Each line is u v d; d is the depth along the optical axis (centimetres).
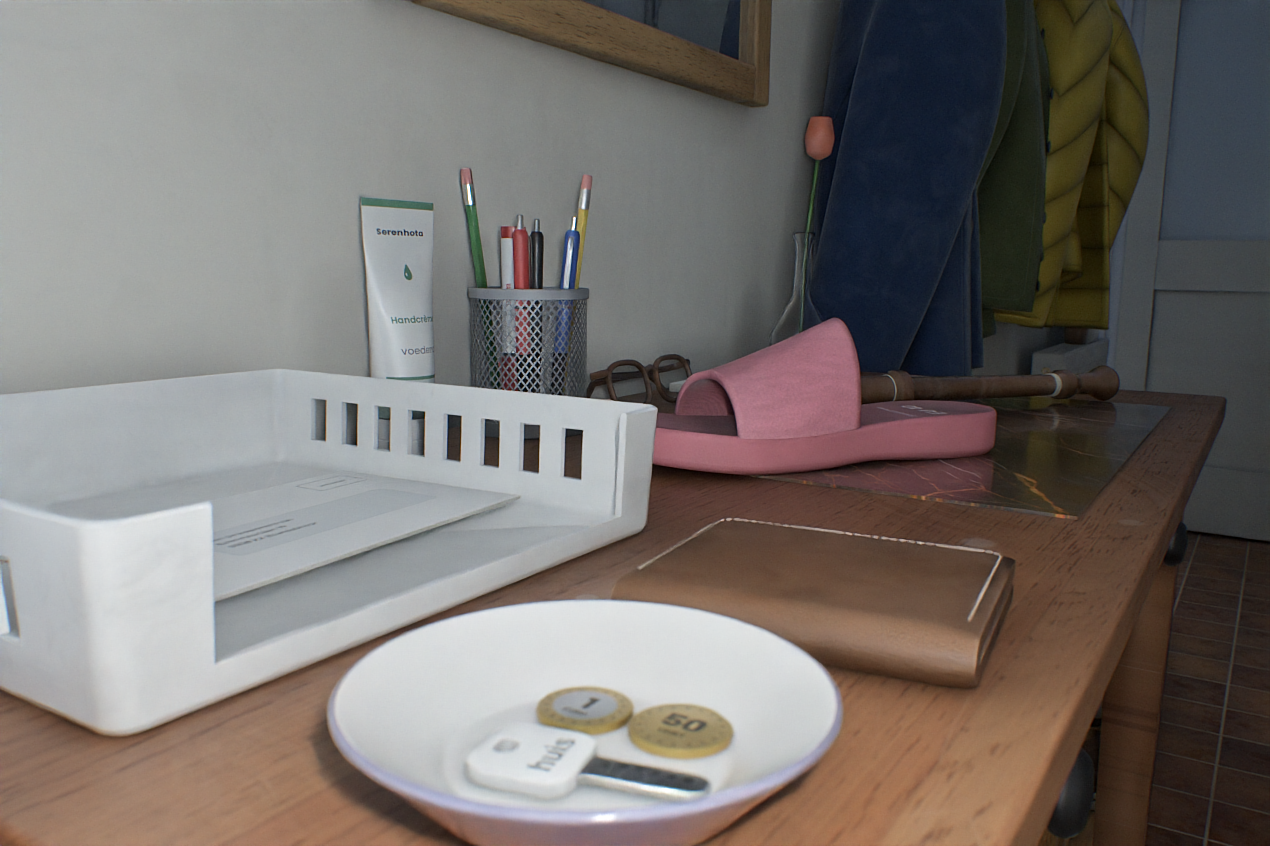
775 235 116.6
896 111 115.0
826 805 21.9
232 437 54.1
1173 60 345.9
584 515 45.3
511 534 41.9
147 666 24.4
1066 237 180.0
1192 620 270.4
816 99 122.7
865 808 21.8
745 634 25.4
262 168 58.1
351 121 63.2
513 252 65.3
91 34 49.3
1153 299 359.3
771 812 21.6
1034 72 147.1
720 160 103.9
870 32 115.7
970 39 115.3
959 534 44.4
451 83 70.2
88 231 50.1
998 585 31.8
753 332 114.2
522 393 47.4
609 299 89.2
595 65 84.2
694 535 36.6
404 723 22.2
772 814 21.5
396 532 40.3
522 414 47.4
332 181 62.4
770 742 21.6
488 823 17.3
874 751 24.4
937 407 64.8
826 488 53.2
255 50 57.0
